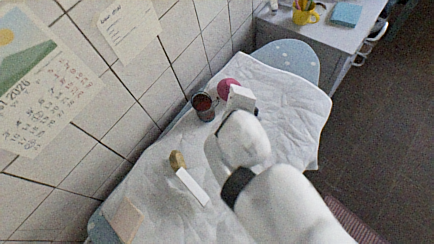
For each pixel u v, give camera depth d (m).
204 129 0.742
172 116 0.884
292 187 0.333
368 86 1.334
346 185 1.109
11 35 0.379
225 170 0.398
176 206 0.639
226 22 0.860
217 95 0.797
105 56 0.534
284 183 0.339
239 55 0.865
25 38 0.396
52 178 0.585
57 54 0.449
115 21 0.510
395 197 1.030
